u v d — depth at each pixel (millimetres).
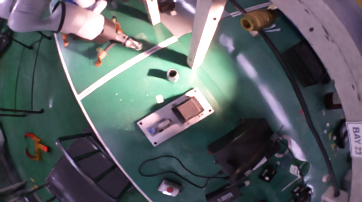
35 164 1299
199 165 531
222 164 411
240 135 423
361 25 53
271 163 525
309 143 527
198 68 571
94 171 1016
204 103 522
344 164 492
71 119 1359
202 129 546
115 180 1008
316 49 99
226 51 579
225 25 594
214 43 583
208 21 255
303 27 97
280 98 554
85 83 572
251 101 555
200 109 506
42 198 1235
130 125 551
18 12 93
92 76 575
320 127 533
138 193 1270
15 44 1534
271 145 367
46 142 1333
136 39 589
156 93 562
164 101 559
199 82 565
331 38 72
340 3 55
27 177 1271
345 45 60
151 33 591
